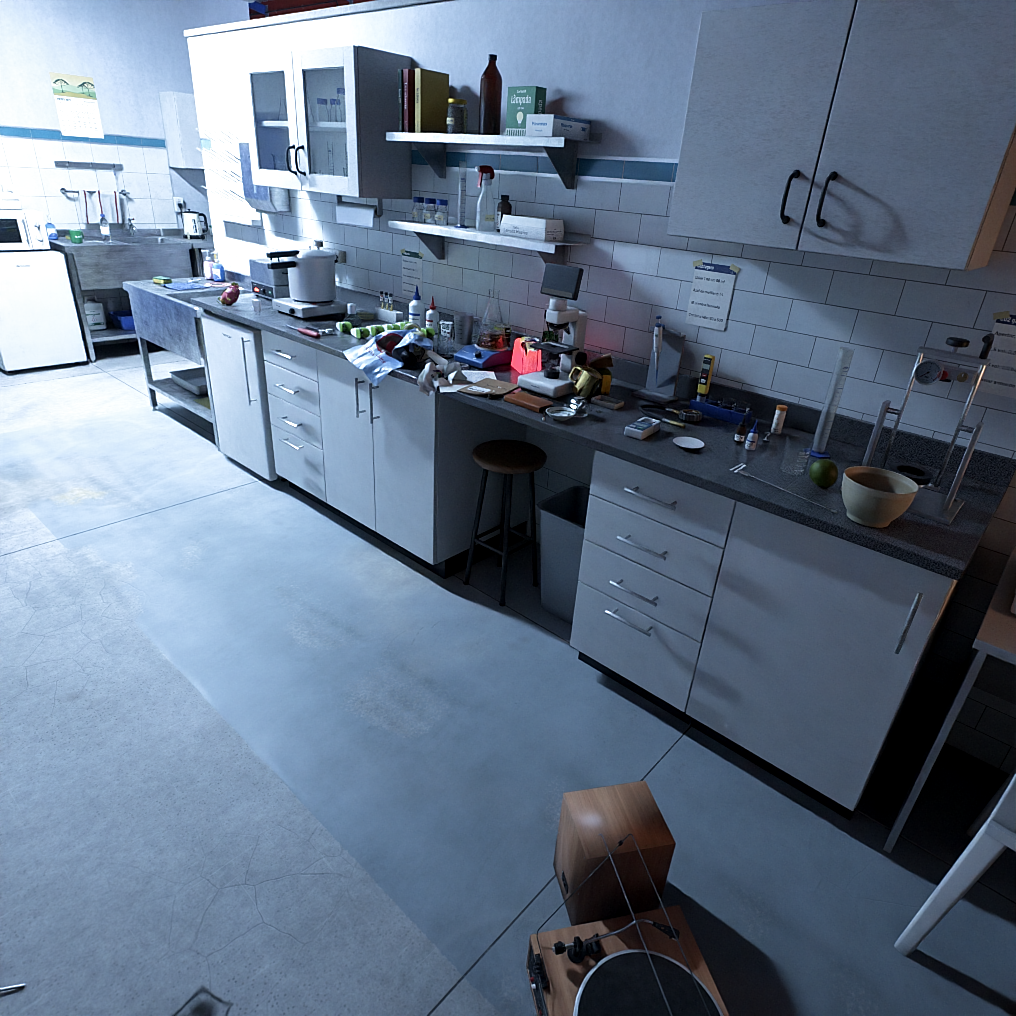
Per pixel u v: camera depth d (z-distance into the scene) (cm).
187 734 201.3
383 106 281.7
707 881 169.6
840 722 174.2
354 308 309.0
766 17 165.6
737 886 168.9
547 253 253.2
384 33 289.9
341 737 204.2
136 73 536.2
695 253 226.2
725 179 183.6
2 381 481.2
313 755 197.3
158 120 558.7
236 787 185.6
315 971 144.8
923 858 179.7
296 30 327.3
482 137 244.2
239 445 363.9
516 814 183.7
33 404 443.5
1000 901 170.0
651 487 192.1
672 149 221.0
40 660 225.8
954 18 142.3
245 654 235.3
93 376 505.2
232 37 363.6
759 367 223.1
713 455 192.3
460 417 258.5
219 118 395.6
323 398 295.6
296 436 323.3
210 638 241.8
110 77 524.4
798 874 173.0
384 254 332.9
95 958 144.3
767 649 182.4
